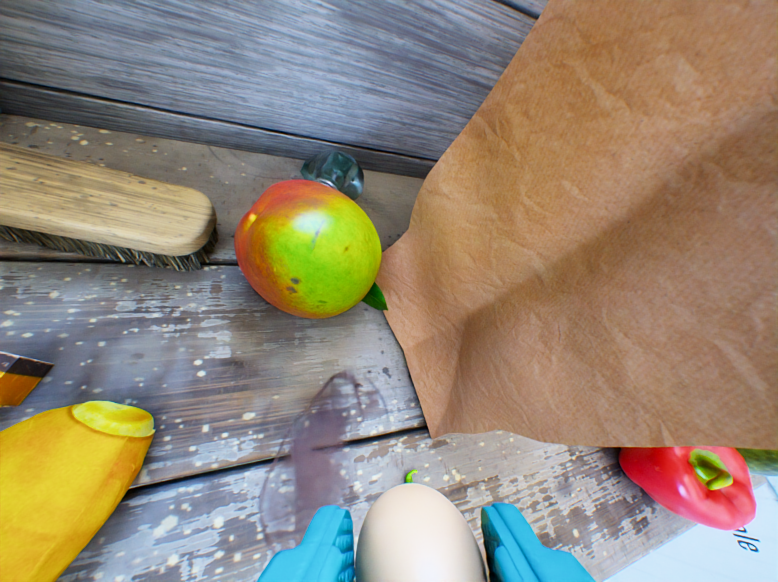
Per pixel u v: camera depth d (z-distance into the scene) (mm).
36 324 178
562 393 118
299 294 141
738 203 71
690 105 75
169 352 193
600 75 85
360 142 360
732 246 71
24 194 171
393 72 291
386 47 270
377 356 240
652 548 232
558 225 115
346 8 240
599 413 105
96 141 258
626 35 78
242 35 245
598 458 258
